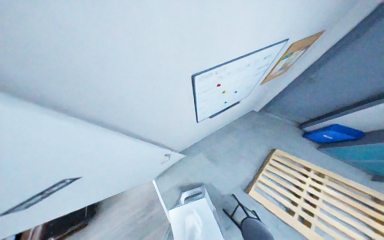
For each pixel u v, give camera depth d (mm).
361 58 942
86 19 194
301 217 1025
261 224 793
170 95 491
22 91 226
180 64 381
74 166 290
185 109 682
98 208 1399
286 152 1499
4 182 205
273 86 1516
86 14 190
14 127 151
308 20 588
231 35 395
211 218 762
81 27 198
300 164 1342
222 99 850
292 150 1504
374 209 981
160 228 1147
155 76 367
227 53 463
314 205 1024
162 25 261
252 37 463
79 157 275
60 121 181
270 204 1060
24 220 345
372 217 938
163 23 258
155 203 1326
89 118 366
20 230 378
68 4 173
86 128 222
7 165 184
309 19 585
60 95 268
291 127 1785
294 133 1694
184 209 827
